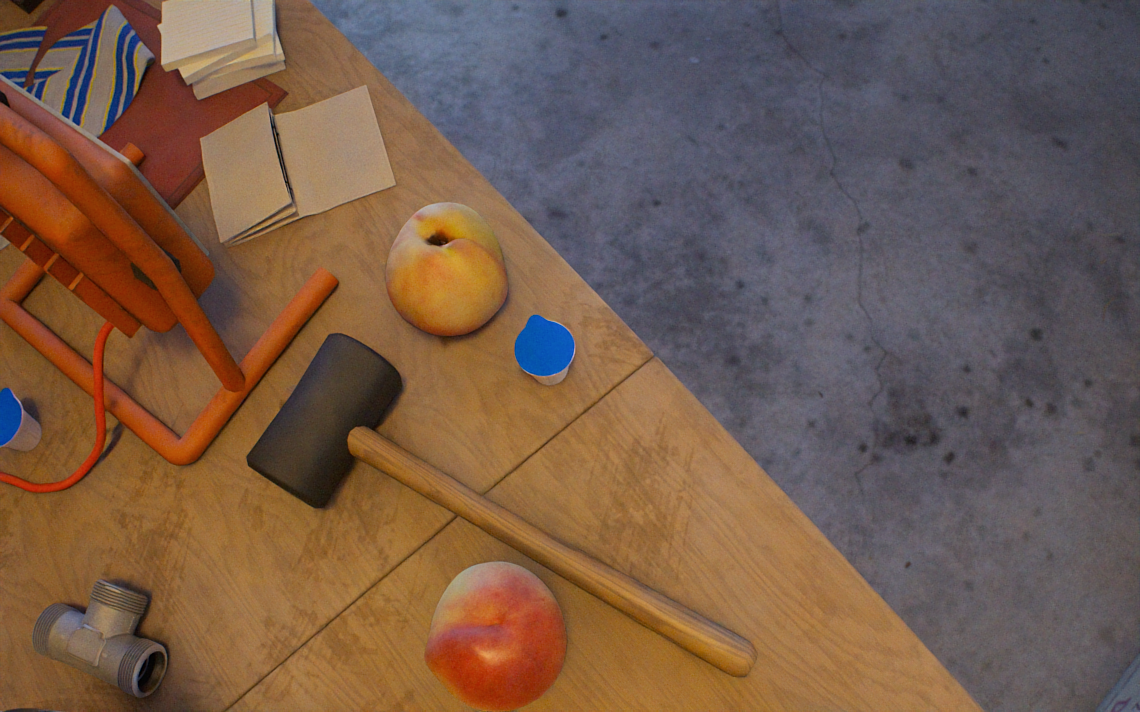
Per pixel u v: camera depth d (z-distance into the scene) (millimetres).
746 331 1590
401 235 535
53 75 656
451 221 530
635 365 579
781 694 519
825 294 1610
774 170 1688
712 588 537
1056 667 1415
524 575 484
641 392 573
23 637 530
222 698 520
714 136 1711
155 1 684
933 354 1575
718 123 1721
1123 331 1588
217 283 601
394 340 586
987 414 1542
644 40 1785
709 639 502
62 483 553
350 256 605
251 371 564
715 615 533
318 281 580
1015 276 1620
